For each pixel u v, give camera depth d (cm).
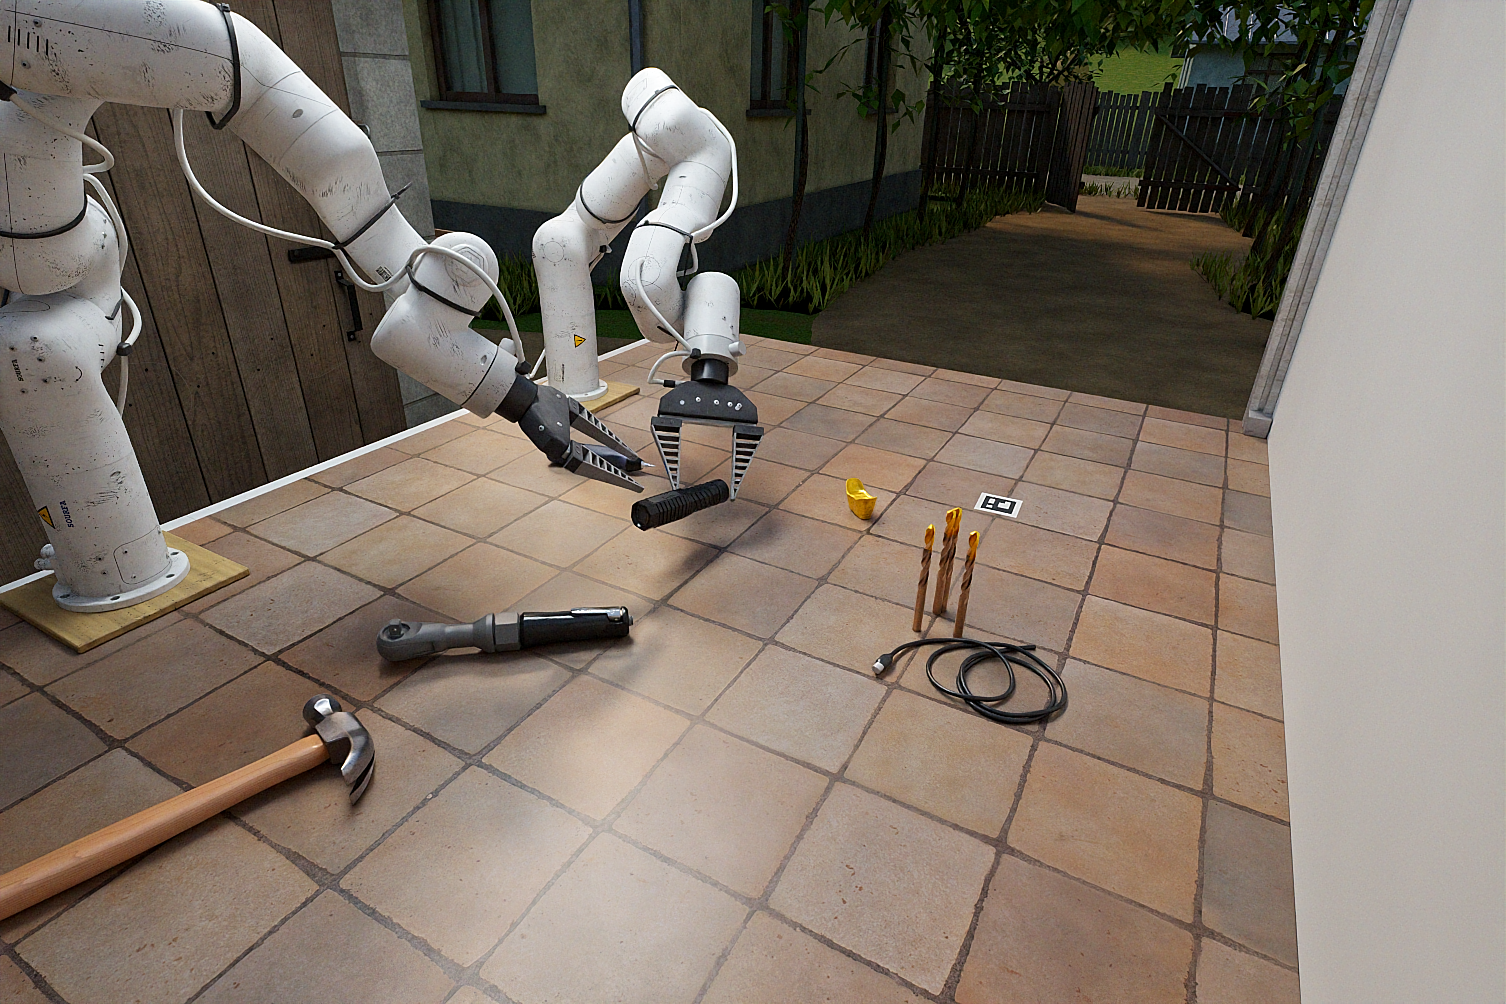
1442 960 37.2
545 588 95.2
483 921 57.2
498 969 54.1
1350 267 107.9
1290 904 60.1
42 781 67.3
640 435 137.9
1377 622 58.7
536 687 79.5
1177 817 67.2
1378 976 43.2
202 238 154.9
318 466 124.1
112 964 53.7
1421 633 50.0
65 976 52.9
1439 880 39.4
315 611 89.8
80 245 77.1
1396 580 57.1
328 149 74.6
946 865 62.4
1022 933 57.5
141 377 150.6
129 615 86.5
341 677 80.1
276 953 54.7
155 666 80.8
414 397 211.2
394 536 105.1
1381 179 102.9
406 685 79.3
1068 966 55.4
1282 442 125.7
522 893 59.2
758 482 122.6
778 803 67.4
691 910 58.4
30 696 76.4
